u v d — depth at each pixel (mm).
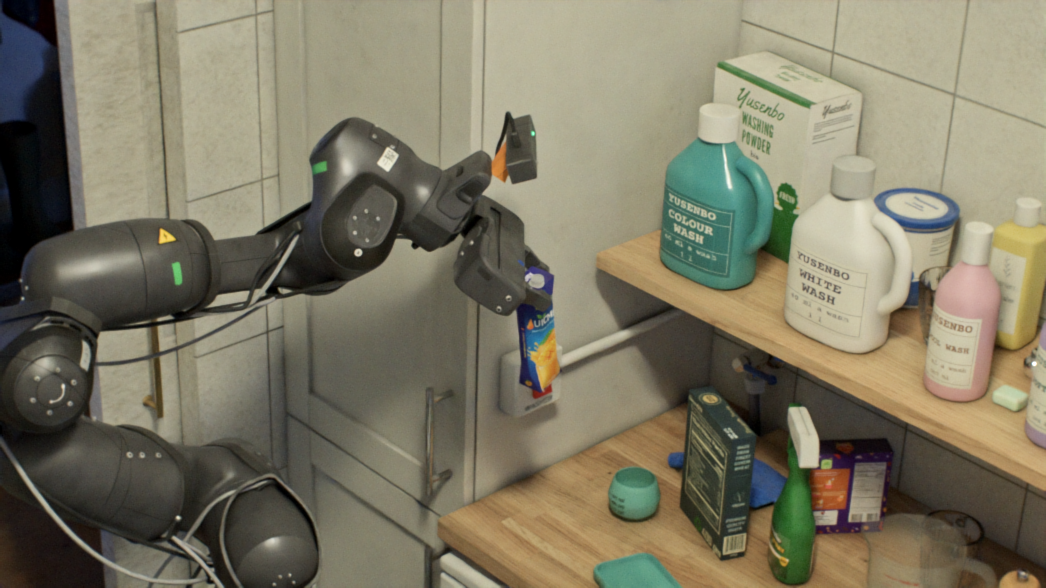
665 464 2711
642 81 2538
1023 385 2263
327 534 2930
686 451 2563
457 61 2330
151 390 2783
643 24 2498
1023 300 2305
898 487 2672
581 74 2450
